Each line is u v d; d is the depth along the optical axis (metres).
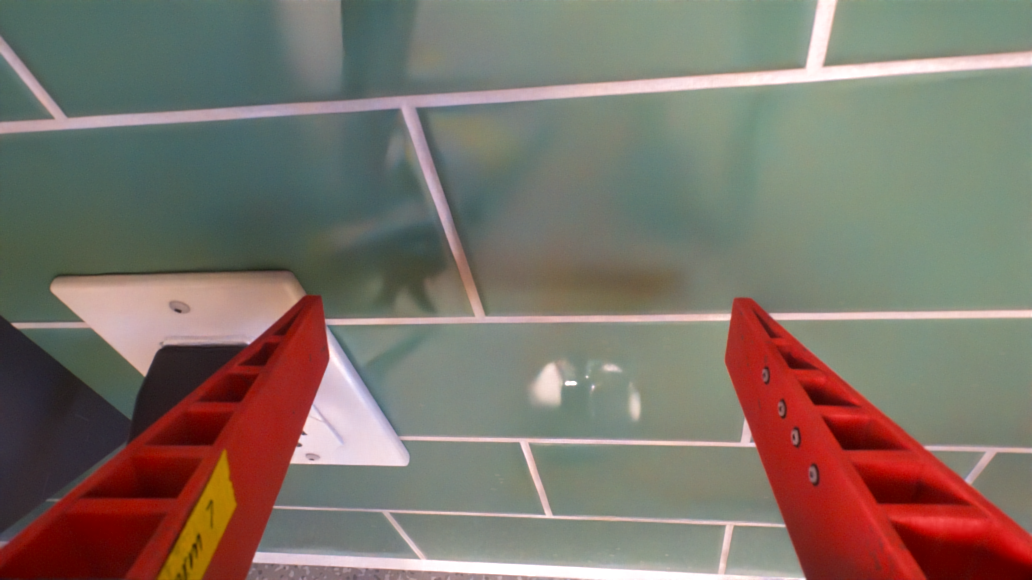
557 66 0.135
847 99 0.135
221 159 0.162
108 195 0.175
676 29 0.126
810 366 0.141
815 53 0.128
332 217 0.174
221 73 0.143
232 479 0.118
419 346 0.217
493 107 0.143
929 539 0.103
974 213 0.154
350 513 0.341
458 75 0.138
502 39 0.131
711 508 0.296
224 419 0.126
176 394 0.202
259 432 0.130
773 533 0.311
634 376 0.220
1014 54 0.124
